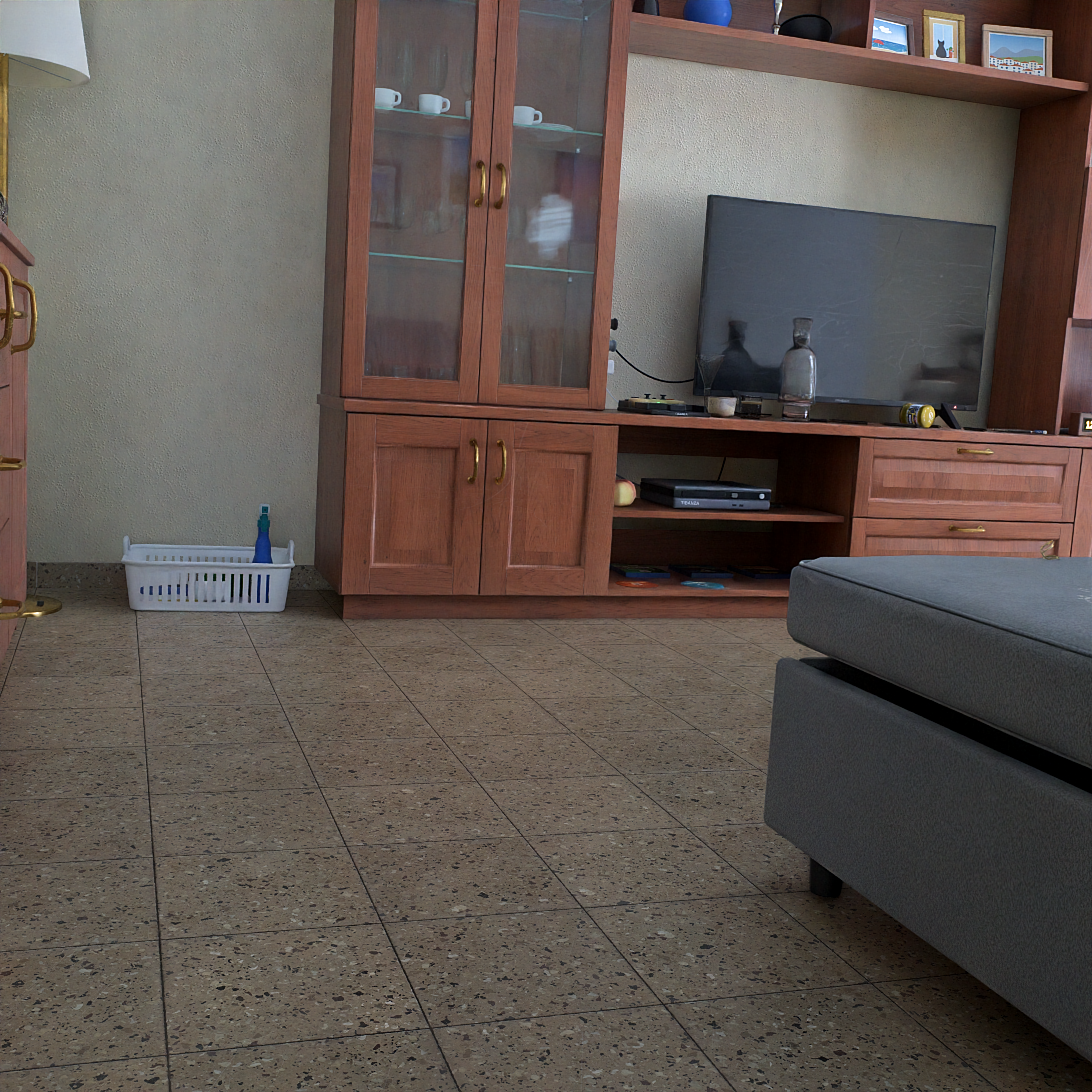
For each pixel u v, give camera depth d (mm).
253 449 3623
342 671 2751
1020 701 1238
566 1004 1349
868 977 1453
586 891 1649
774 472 4132
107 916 1492
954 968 1489
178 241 3482
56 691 2454
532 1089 1184
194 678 2616
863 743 1495
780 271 3790
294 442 3655
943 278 3960
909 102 4088
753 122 3937
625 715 2529
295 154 3542
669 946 1502
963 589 1405
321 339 3636
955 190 4184
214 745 2173
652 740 2364
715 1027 1319
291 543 3430
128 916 1496
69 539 3508
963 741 1333
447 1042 1258
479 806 1948
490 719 2440
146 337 3493
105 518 3529
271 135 3515
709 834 1886
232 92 3469
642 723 2477
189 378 3542
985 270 4001
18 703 2357
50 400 3442
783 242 3779
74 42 2986
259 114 3498
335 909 1549
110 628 3039
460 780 2066
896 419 4241
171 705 2405
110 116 3386
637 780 2121
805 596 1625
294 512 3683
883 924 1602
